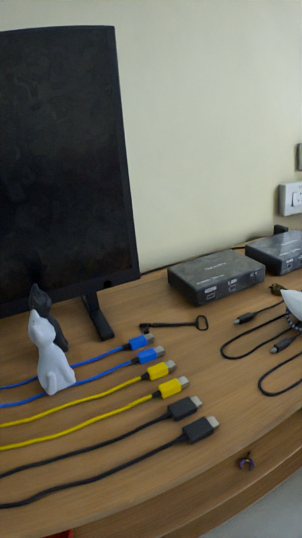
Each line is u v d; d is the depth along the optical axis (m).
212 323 0.455
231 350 0.391
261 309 0.463
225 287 0.508
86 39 0.328
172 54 0.526
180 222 0.685
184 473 0.232
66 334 0.456
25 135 0.345
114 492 0.216
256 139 0.702
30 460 0.245
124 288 0.590
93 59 0.345
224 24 0.544
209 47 0.553
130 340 0.413
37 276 0.423
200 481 0.434
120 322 0.480
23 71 0.310
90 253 0.451
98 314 0.486
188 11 0.498
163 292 0.562
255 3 0.550
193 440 0.257
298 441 0.476
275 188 0.792
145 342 0.416
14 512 0.188
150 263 0.687
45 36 0.303
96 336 0.448
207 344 0.409
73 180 0.399
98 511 0.199
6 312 0.417
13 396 0.330
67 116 0.361
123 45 0.478
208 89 0.593
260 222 0.809
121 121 0.398
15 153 0.348
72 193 0.405
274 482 0.553
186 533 0.467
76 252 0.439
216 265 0.560
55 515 0.191
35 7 0.376
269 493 0.584
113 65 0.360
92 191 0.418
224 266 0.553
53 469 0.237
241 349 0.390
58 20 0.406
